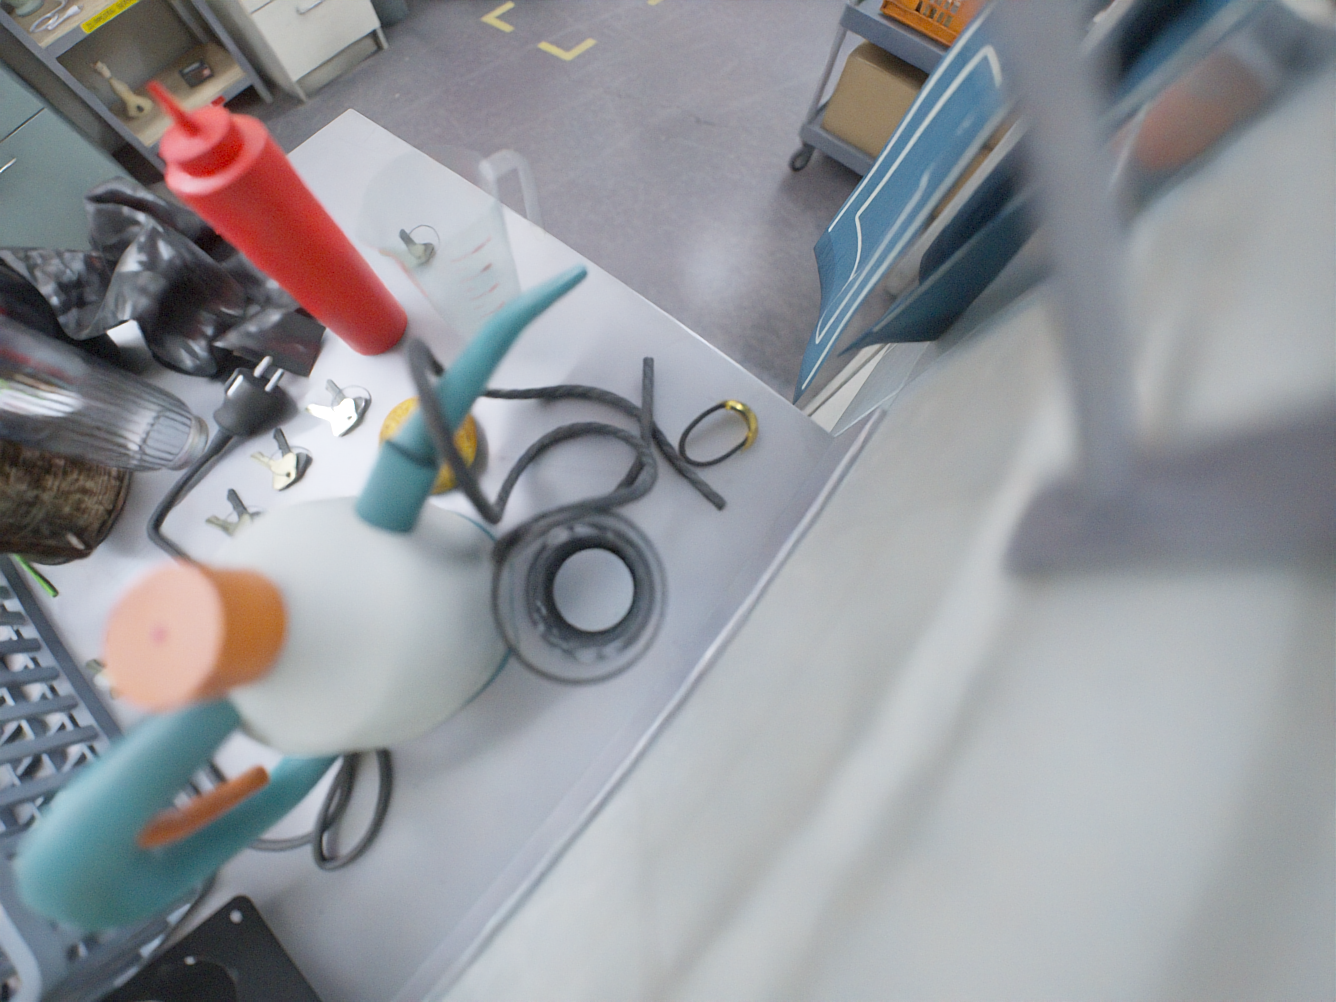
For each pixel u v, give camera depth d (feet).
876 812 0.224
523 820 0.809
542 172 4.997
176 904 0.683
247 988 0.636
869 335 0.902
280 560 0.469
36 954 0.472
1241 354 0.191
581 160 5.051
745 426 1.022
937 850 0.178
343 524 0.530
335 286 0.828
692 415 1.028
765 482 0.988
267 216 0.643
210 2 4.646
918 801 0.206
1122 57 0.539
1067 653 0.188
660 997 0.248
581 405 1.033
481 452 1.002
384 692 0.494
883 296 4.583
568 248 1.151
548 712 0.863
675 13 5.917
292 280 0.770
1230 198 0.262
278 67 4.980
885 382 1.240
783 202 4.907
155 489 0.973
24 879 0.305
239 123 0.598
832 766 0.285
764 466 0.998
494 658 0.741
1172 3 0.458
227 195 0.583
